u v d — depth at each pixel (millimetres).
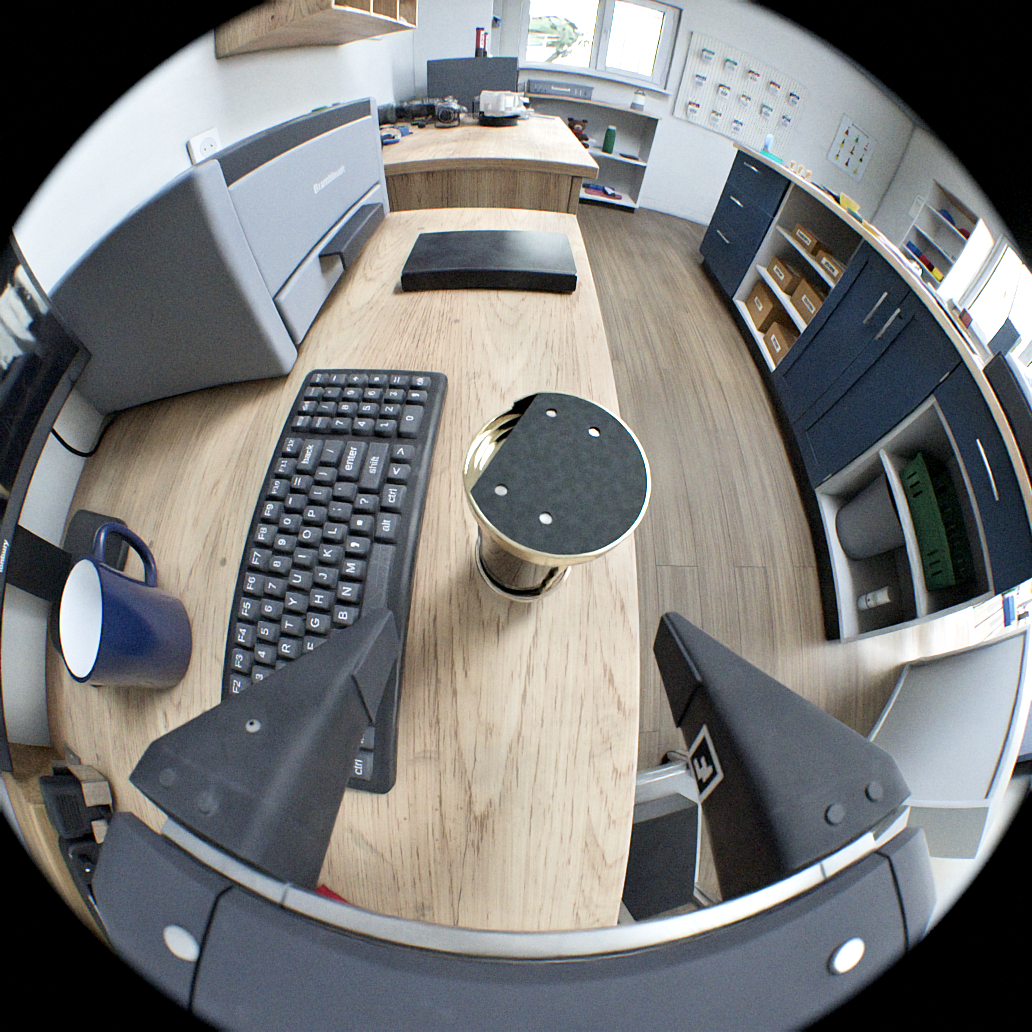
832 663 910
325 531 209
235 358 238
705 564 1021
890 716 770
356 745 73
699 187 1728
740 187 1031
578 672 210
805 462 1071
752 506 1102
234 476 244
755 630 952
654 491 1097
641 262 1622
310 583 203
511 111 536
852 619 859
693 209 1941
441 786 181
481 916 145
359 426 237
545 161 425
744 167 924
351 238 269
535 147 469
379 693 89
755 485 1133
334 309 316
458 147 456
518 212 417
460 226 391
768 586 1004
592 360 298
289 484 222
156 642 155
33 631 140
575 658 213
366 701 80
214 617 205
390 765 173
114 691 167
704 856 693
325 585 201
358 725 76
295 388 276
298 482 218
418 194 494
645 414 1203
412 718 195
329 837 52
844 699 860
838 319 776
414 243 370
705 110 1028
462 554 232
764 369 1325
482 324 308
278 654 181
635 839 540
